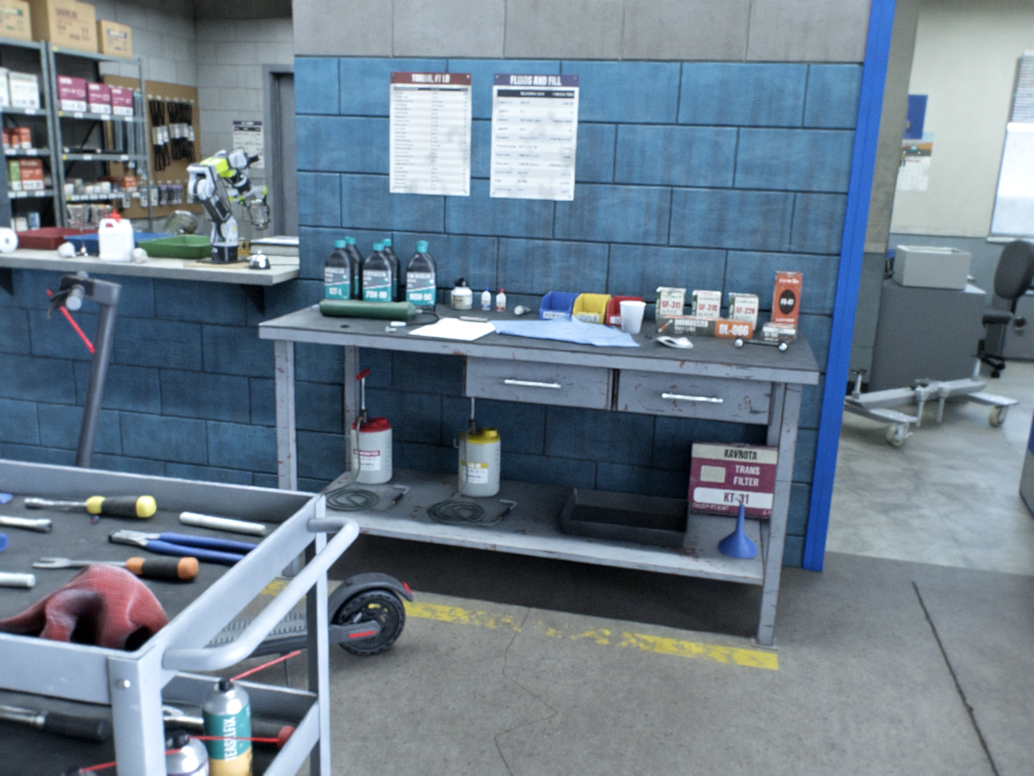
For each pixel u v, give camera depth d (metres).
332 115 3.312
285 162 8.628
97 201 7.269
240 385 3.654
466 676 2.542
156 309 3.660
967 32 6.969
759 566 2.791
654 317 3.215
